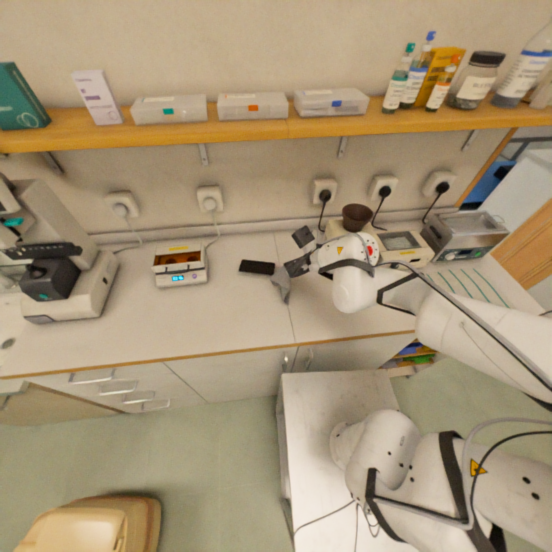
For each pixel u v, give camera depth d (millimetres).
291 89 642
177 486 1180
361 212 796
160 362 735
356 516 568
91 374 748
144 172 774
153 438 1305
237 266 896
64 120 557
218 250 950
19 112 500
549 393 219
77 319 756
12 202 515
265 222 982
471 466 297
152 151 726
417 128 554
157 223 938
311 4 524
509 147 3330
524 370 229
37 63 547
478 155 865
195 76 598
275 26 544
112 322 749
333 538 546
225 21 529
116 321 751
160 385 931
